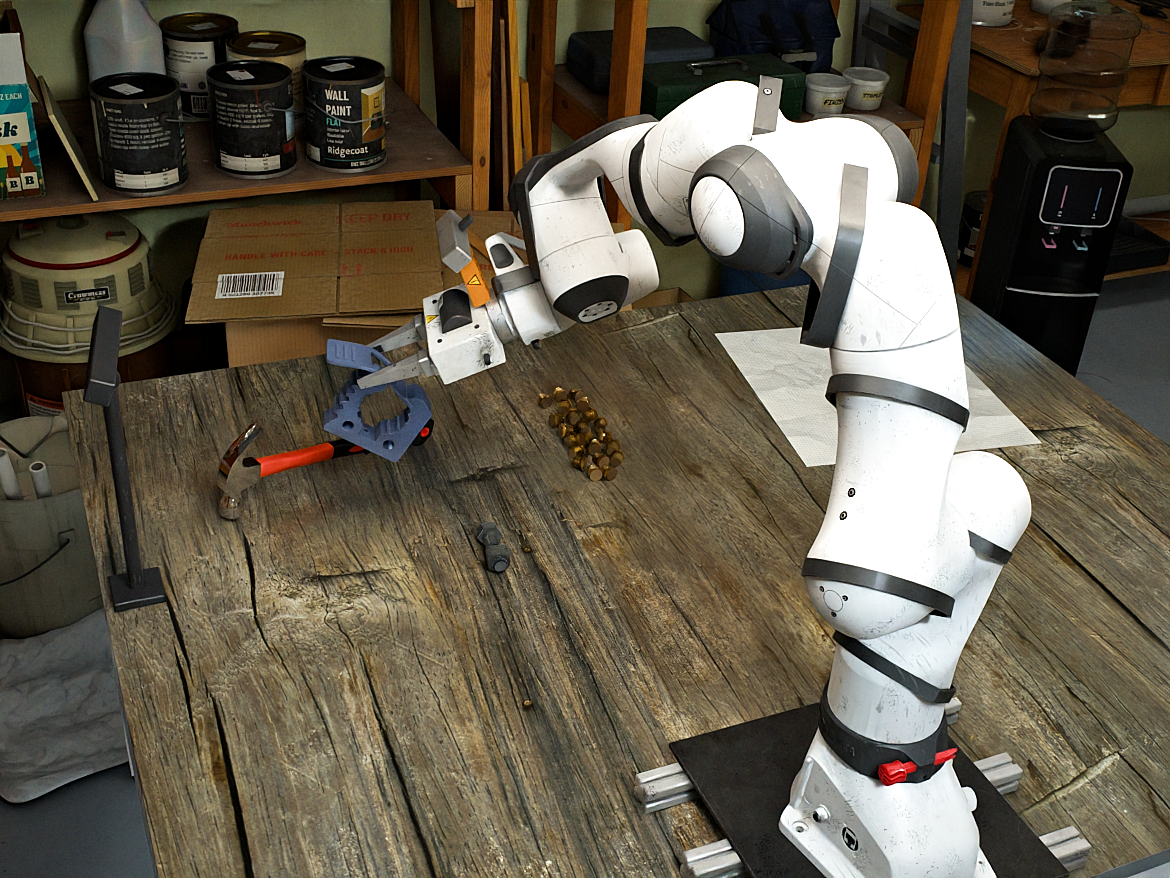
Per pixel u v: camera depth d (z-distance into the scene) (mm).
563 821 1405
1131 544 1886
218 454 1933
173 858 1335
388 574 1728
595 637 1651
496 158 2963
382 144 2882
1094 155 3242
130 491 1588
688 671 1610
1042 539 1883
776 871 1322
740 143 1217
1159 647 1702
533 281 1589
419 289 2541
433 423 1983
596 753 1489
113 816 2341
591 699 1560
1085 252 3416
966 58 3466
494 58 2846
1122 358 4012
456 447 1986
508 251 1609
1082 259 3428
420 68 3431
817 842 1343
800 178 1136
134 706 1505
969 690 1613
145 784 1412
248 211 2833
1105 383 3876
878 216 1119
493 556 1731
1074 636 1710
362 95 2781
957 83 3491
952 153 3589
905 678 1242
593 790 1443
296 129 2987
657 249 4004
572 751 1489
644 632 1665
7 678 2600
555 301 1516
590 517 1860
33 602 2608
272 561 1736
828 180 1147
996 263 3508
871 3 3694
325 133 2812
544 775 1457
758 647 1654
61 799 2365
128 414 2006
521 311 1592
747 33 3452
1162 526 1928
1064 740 1552
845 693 1285
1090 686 1632
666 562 1786
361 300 2498
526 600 1702
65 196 2661
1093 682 1639
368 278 2577
